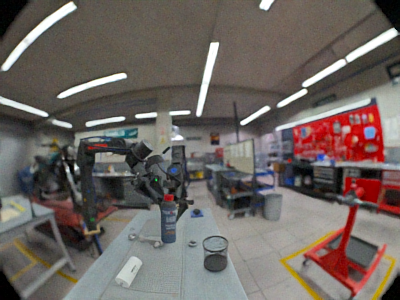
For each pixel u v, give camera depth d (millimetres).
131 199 2680
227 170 3029
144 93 3218
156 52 1883
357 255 389
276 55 1912
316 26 890
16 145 1778
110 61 1783
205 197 3719
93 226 444
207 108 5282
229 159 3795
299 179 3112
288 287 597
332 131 2268
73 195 1214
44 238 809
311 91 2766
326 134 2464
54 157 1140
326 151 2524
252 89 3512
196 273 292
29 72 792
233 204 2598
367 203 310
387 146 790
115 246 381
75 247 966
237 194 2200
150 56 1962
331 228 1141
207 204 3137
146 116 5393
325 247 740
